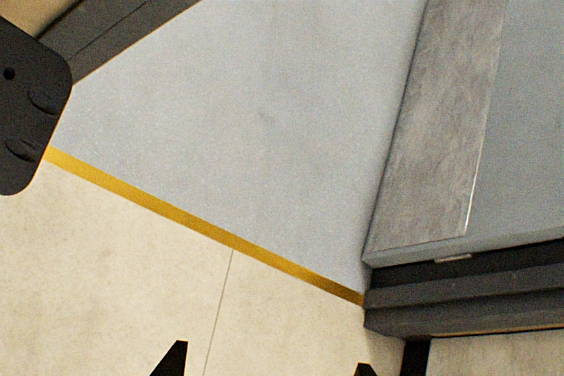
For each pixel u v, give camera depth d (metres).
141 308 1.421
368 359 1.763
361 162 1.859
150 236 1.461
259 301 1.596
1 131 0.225
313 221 1.729
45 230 1.327
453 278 1.600
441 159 1.752
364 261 1.794
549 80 1.609
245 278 1.584
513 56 1.739
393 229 1.756
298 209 1.707
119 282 1.402
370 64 1.943
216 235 1.558
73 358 1.317
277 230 1.659
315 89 1.805
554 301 1.397
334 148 1.810
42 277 1.308
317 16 1.853
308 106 1.781
